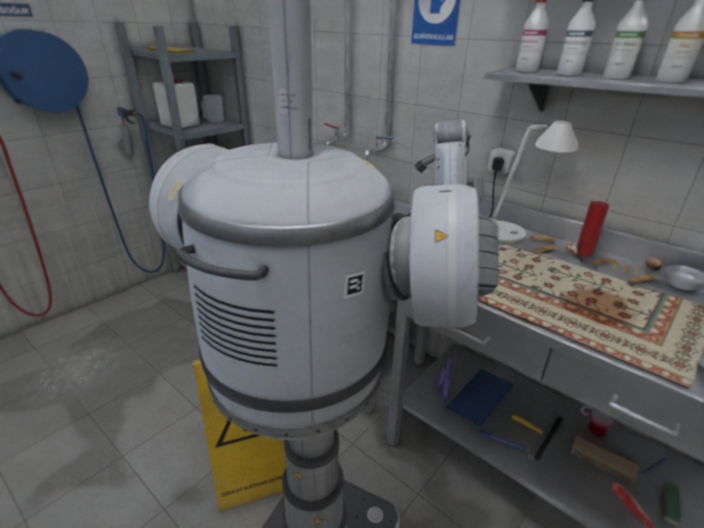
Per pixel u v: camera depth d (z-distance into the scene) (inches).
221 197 21.40
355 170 23.62
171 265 120.42
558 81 51.65
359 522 53.21
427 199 23.72
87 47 90.51
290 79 22.73
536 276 55.24
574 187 62.12
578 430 66.52
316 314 22.82
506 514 64.21
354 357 25.61
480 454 62.77
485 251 24.31
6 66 77.75
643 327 46.59
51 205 95.02
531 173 65.29
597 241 57.02
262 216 20.61
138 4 94.74
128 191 105.89
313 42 83.34
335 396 25.96
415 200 24.01
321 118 89.01
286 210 20.72
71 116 92.31
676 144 53.14
